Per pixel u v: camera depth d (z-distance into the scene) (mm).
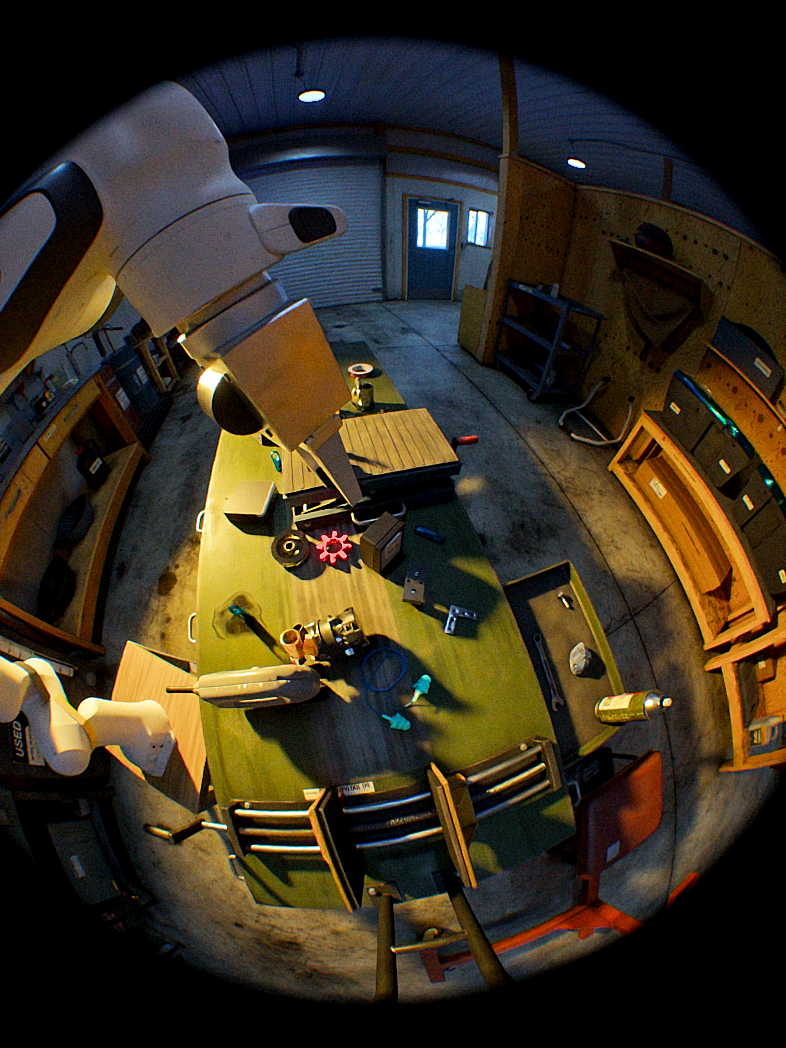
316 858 245
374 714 431
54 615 777
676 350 861
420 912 282
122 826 351
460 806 282
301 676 341
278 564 614
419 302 3978
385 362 2337
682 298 556
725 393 601
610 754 511
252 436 889
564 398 2058
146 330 92
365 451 620
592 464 1556
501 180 849
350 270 3412
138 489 1550
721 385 611
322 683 467
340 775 362
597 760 557
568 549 1202
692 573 919
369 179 2044
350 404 968
